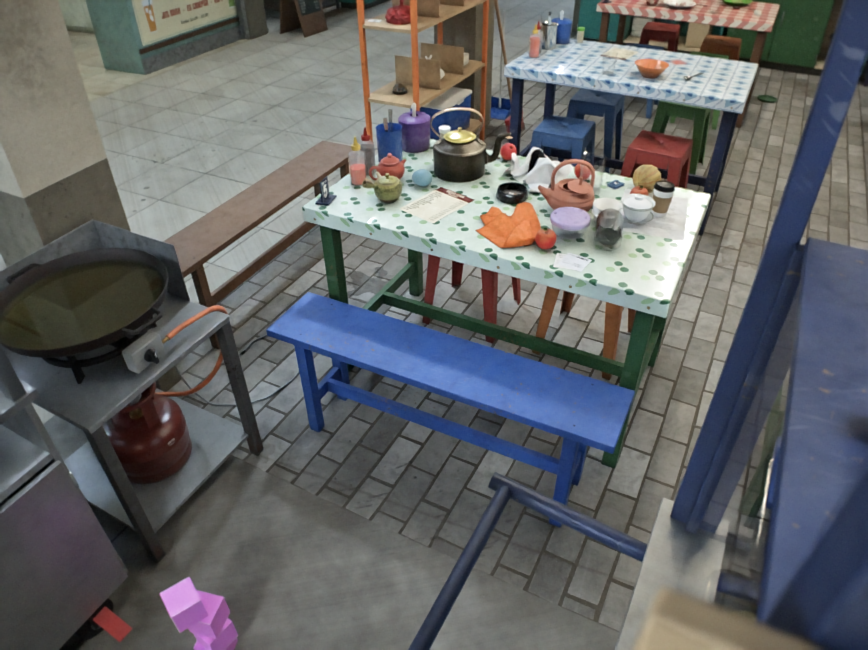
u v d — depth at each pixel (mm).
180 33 6083
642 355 1861
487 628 1749
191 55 6263
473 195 2175
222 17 6480
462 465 2205
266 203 2804
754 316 761
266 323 2852
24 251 1956
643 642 152
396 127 2368
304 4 6665
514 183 2179
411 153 2461
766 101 5009
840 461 434
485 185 2234
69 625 1538
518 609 1790
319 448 2276
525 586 1849
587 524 1095
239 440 2168
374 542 1970
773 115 4801
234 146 4442
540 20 7199
